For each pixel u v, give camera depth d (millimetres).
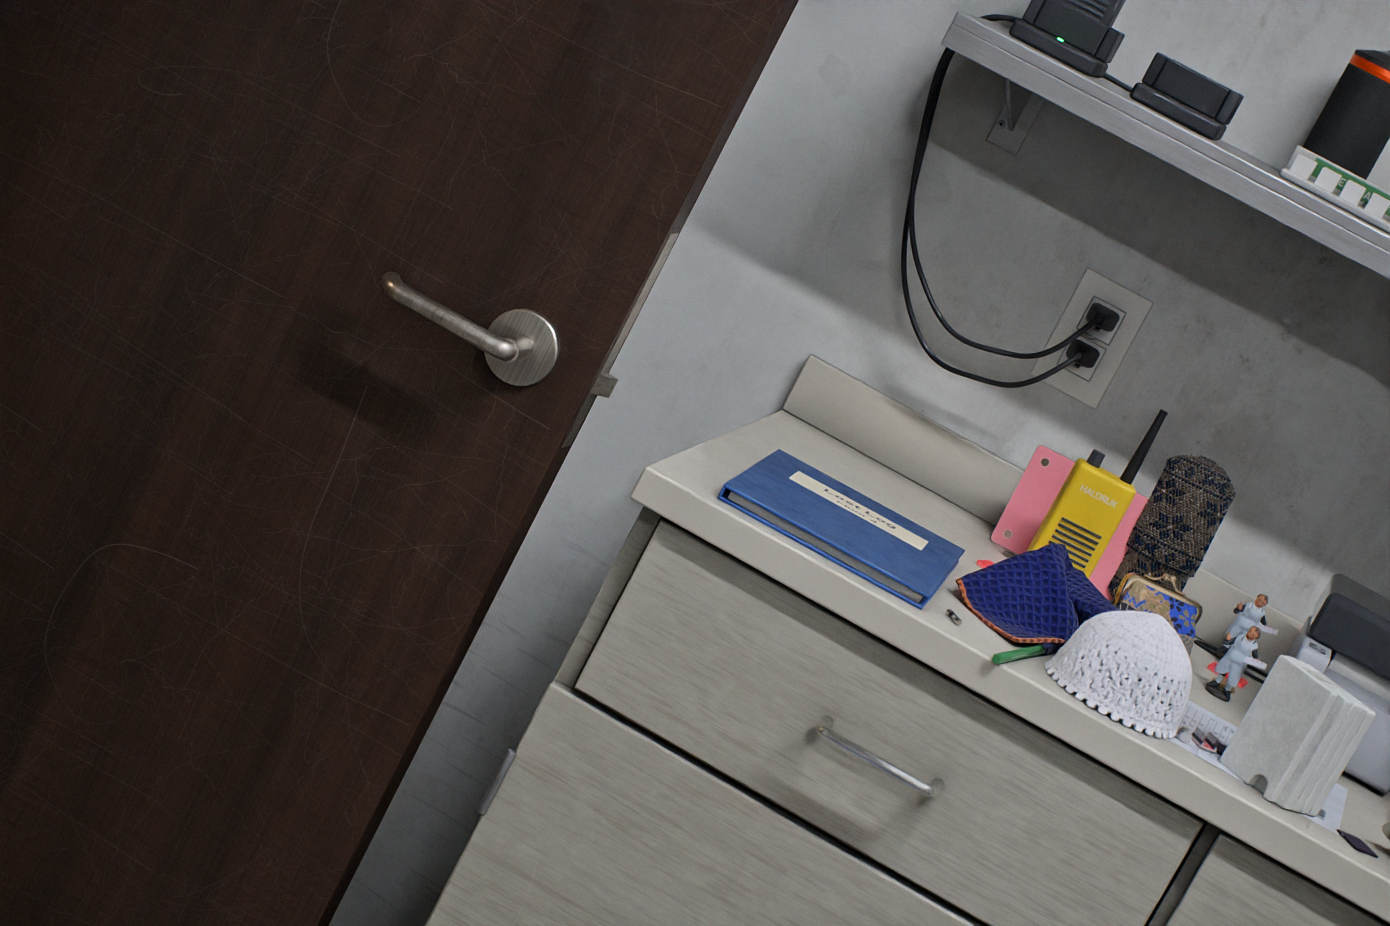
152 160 2479
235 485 2491
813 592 2299
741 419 2844
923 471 2791
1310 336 2706
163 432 2502
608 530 2889
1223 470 2669
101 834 2556
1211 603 2738
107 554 2527
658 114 2367
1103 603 2441
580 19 2374
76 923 2572
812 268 2812
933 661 2282
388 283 2383
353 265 2444
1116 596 2583
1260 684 2684
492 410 2427
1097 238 2743
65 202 2502
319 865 2508
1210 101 2572
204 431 2492
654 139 2370
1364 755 2474
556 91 2386
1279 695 2281
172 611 2517
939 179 2773
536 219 2401
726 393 2845
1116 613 2311
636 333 2860
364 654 2478
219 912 2536
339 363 2456
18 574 2550
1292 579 2734
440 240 2423
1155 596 2579
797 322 2821
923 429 2786
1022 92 2673
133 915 2557
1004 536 2706
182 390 2494
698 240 2836
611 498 2884
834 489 2512
